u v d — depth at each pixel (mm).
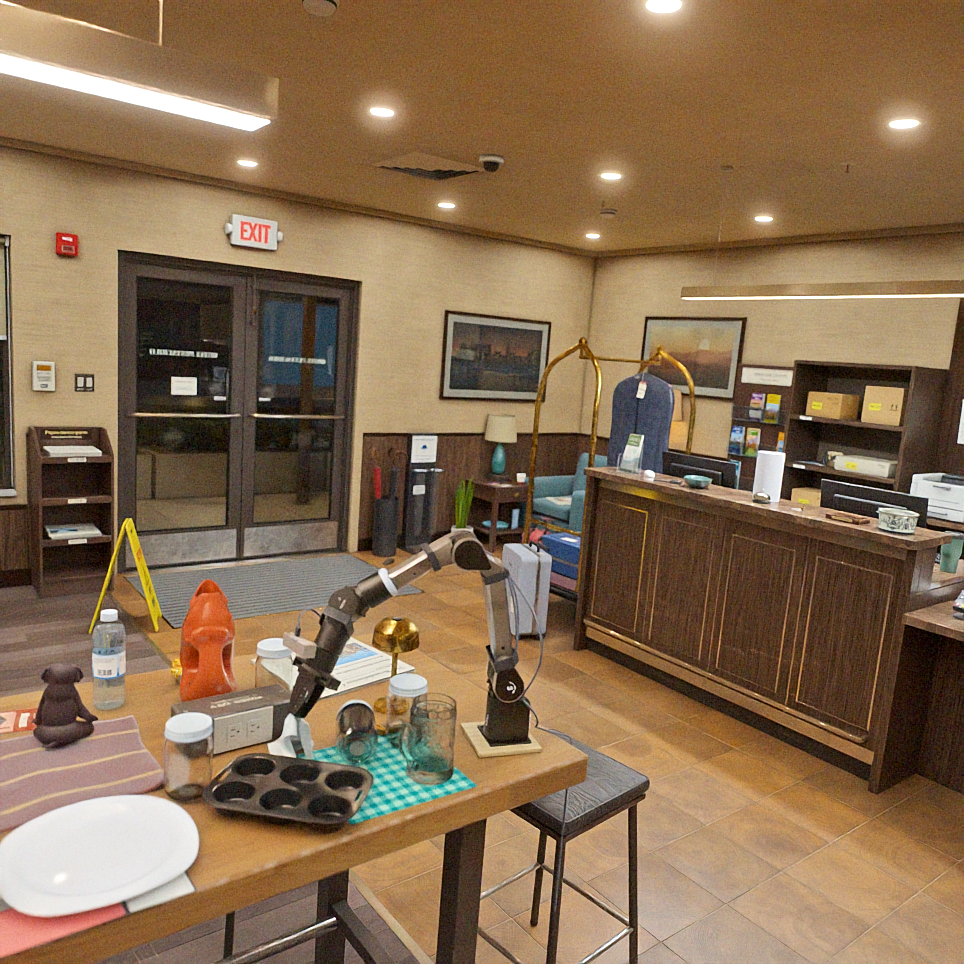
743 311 6446
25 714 1593
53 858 1155
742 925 2494
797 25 2425
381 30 2700
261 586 5531
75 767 1416
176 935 2279
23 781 1359
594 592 4663
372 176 5027
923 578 3255
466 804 1421
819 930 2498
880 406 5213
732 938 2434
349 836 1281
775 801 3237
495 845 2808
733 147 3784
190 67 1264
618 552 4500
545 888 2600
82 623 4608
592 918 2476
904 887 2743
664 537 4235
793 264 6084
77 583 5095
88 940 1049
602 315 7679
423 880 2594
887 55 2596
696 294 4284
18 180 4797
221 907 1159
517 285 7204
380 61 2993
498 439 7130
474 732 1642
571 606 5612
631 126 3572
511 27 2596
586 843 2859
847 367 5680
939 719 3466
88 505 5333
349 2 2498
